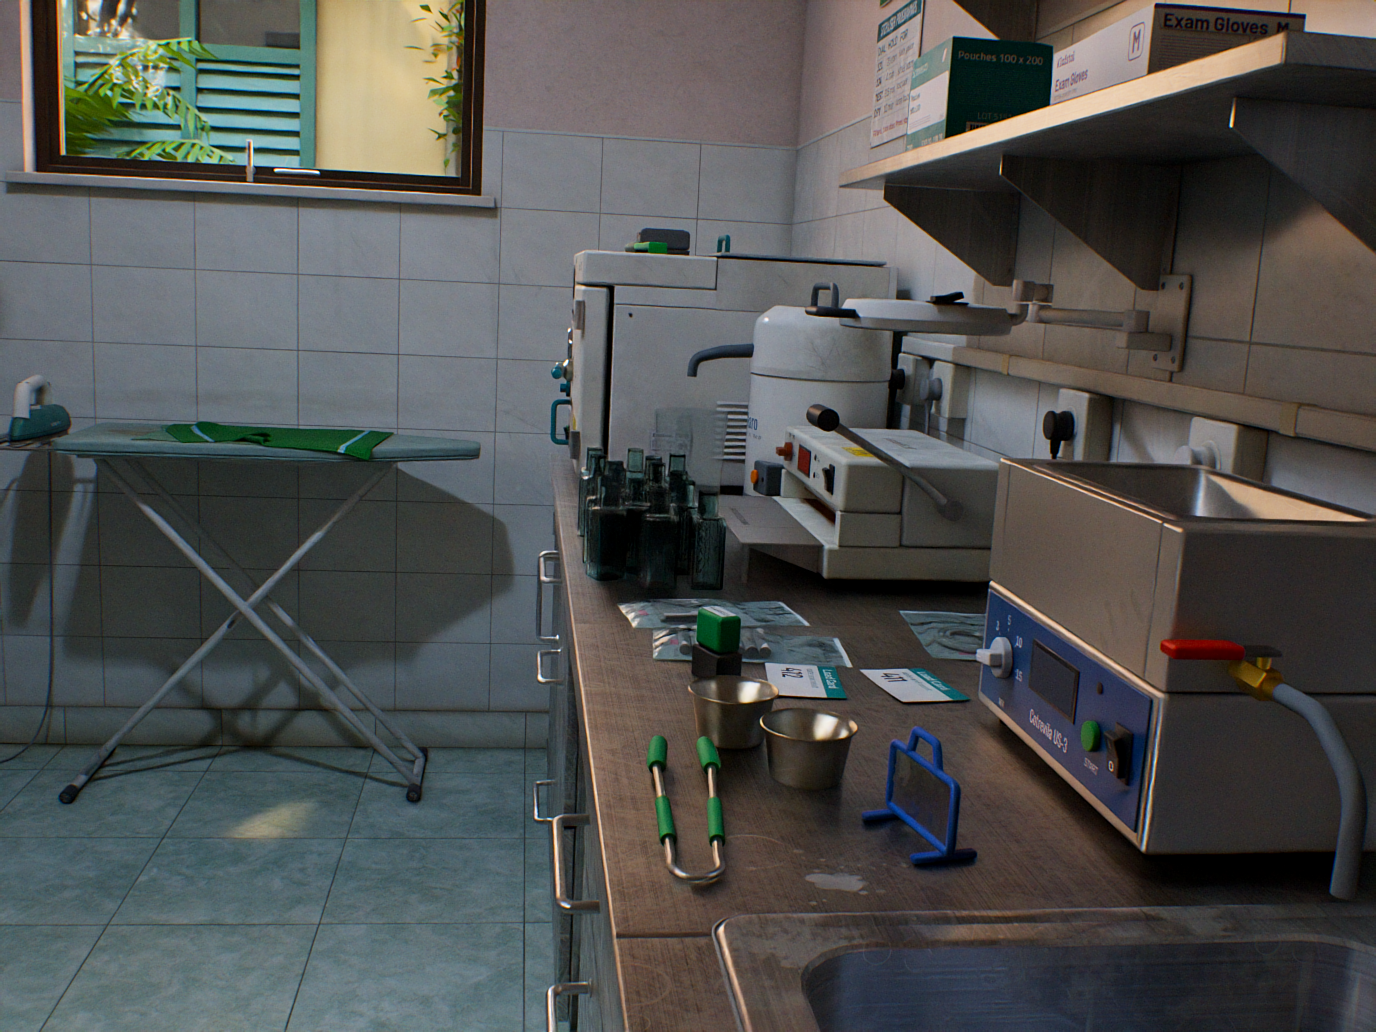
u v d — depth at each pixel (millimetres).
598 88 3256
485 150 3249
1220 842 861
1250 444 1185
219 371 3269
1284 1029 785
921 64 1644
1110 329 1518
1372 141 917
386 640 3450
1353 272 1067
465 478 3396
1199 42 1014
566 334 3359
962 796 978
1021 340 1790
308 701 3455
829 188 2965
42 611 3325
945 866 856
